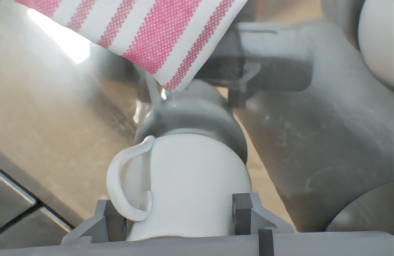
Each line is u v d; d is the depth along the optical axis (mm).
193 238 209
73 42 282
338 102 292
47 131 319
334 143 309
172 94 297
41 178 342
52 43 284
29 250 206
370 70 247
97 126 314
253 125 306
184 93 296
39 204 364
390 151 309
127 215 234
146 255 199
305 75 284
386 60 222
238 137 311
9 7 274
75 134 319
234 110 300
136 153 265
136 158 291
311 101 293
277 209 343
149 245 204
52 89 301
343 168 319
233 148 317
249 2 262
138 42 254
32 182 345
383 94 288
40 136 322
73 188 346
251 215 243
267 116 301
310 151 314
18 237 374
